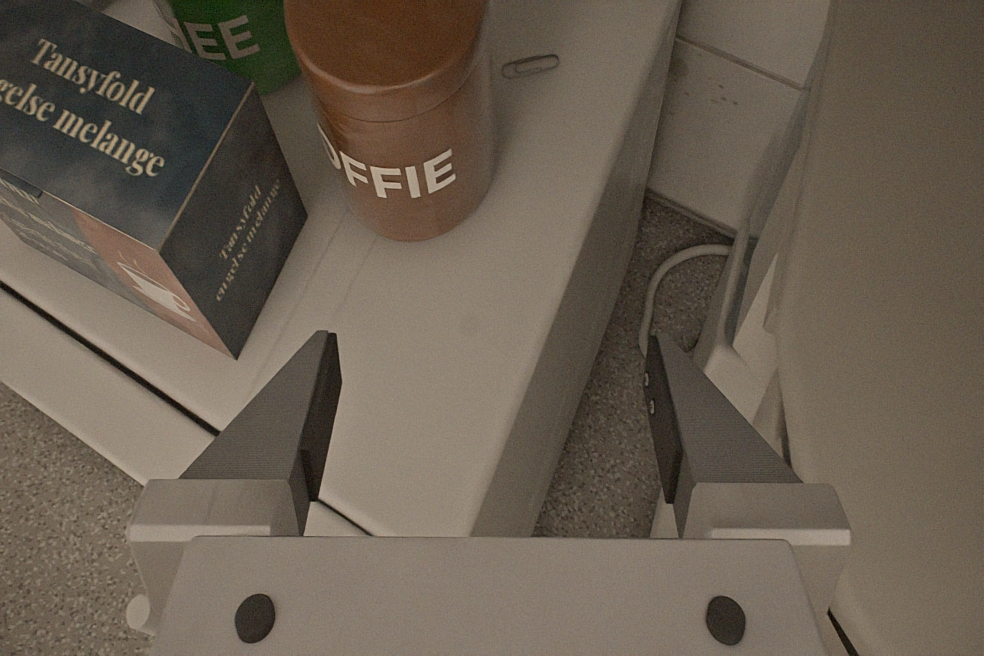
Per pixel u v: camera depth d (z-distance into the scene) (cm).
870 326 23.1
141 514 13.0
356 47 26.7
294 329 32.3
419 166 29.5
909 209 24.6
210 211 27.3
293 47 27.2
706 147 57.3
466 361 31.4
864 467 21.4
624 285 61.6
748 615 10.9
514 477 35.7
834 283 23.7
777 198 31.8
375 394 31.0
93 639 53.0
